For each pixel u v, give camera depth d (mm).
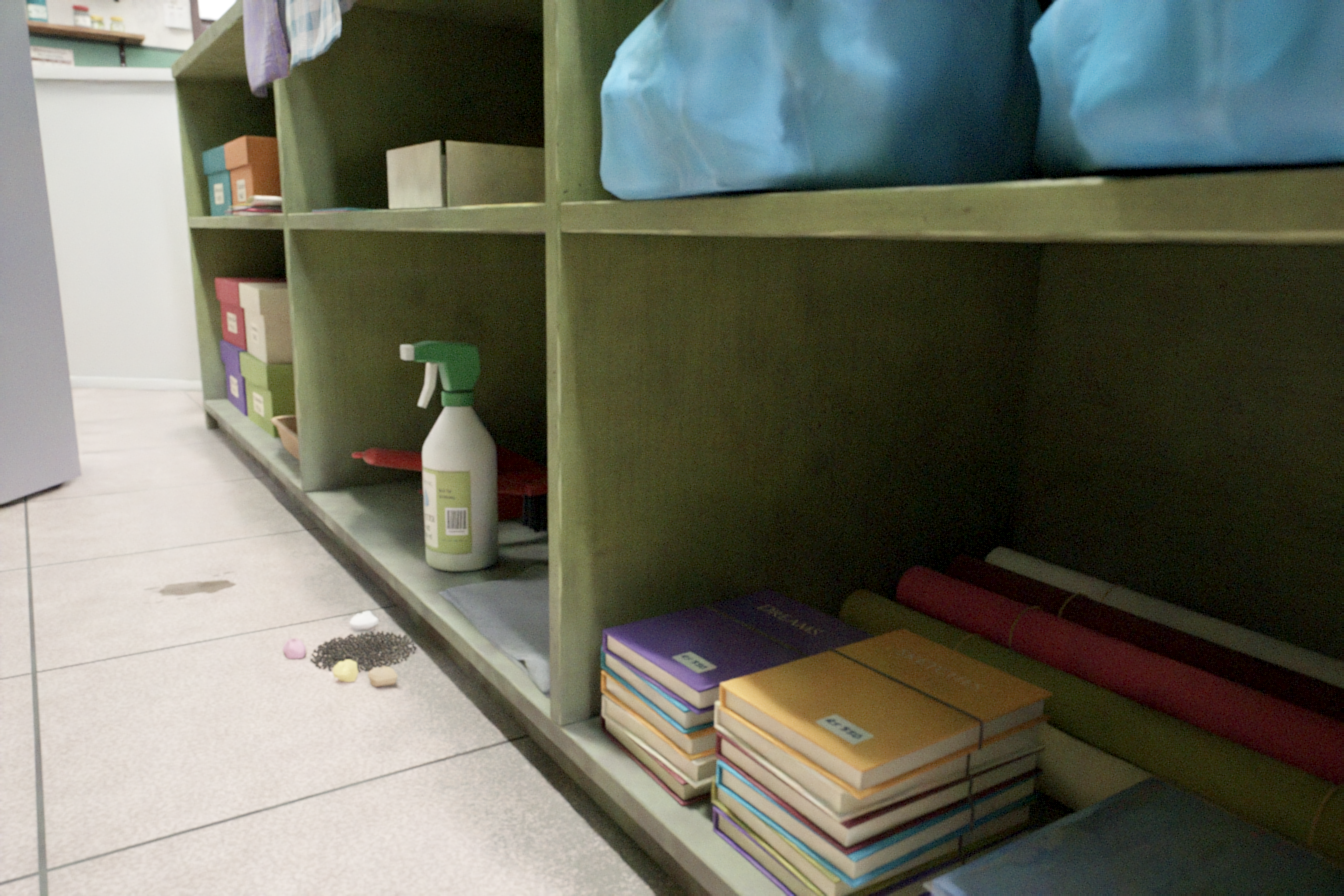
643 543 705
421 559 1051
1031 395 907
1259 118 246
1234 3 244
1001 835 550
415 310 1347
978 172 440
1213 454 772
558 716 697
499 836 671
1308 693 615
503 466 1439
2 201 1395
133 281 2453
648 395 683
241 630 1008
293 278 1253
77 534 1312
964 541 901
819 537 799
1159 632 699
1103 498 856
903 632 631
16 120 1417
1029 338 895
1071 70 322
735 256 700
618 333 660
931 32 408
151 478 1613
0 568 1177
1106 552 859
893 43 405
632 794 617
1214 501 776
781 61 434
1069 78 323
